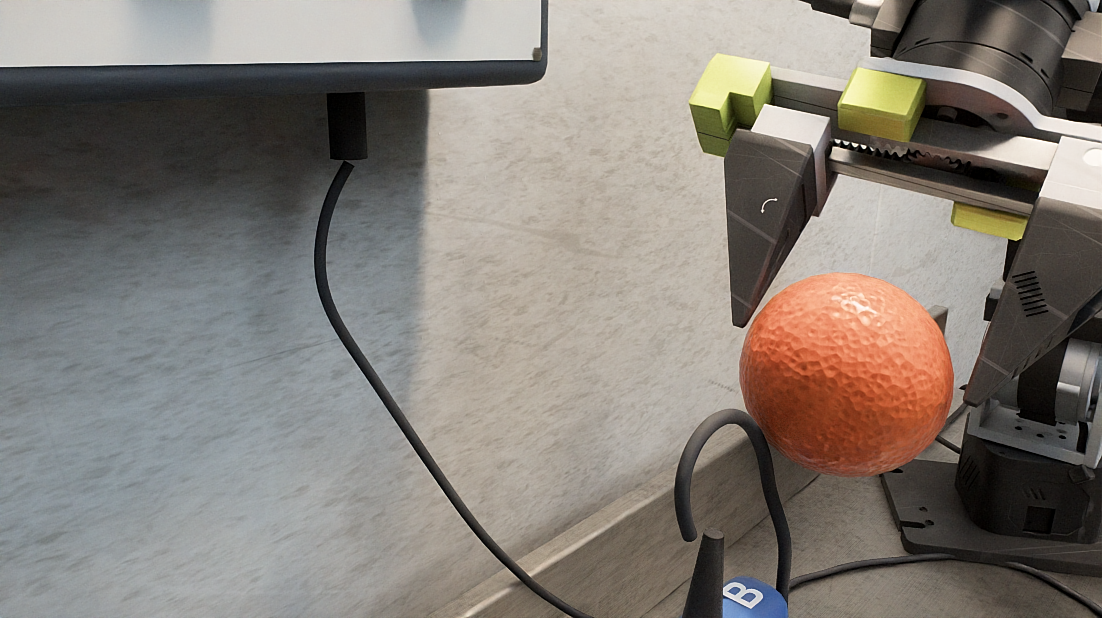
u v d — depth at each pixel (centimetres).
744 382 26.5
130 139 29.9
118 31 21.8
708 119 30.1
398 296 40.5
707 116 30.0
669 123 54.0
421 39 28.9
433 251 41.5
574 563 44.0
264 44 24.8
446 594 47.8
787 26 62.4
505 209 44.6
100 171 29.4
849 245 80.0
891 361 23.7
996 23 26.8
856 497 64.6
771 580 54.5
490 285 45.0
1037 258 23.6
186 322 32.9
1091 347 52.7
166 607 34.9
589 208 49.8
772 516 27.6
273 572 38.5
